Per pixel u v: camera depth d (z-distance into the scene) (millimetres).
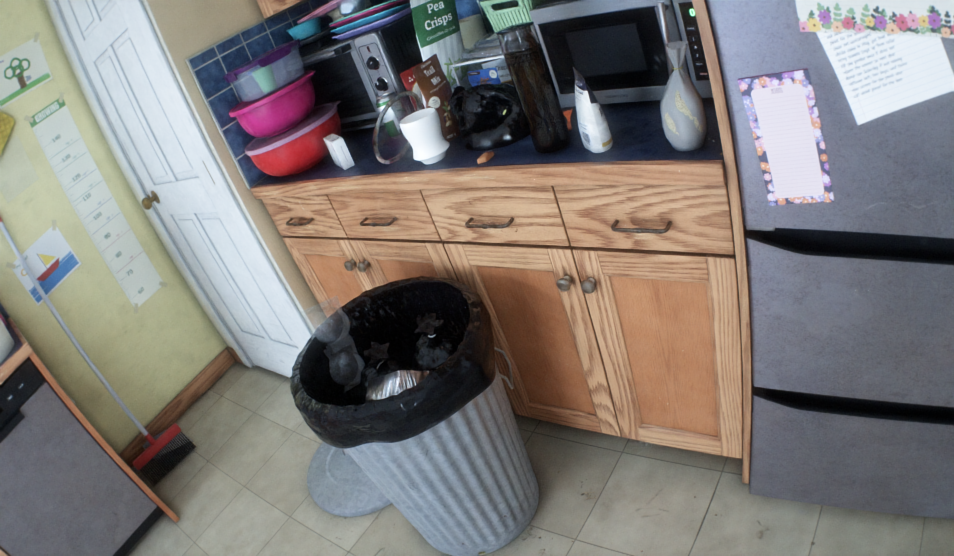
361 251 1607
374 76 1565
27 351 1427
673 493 1389
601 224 1097
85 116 2024
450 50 1473
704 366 1178
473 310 1239
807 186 721
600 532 1376
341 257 1705
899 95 562
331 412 1113
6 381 1375
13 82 1717
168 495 2028
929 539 916
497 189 1190
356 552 1568
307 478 1864
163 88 1577
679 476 1426
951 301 659
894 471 904
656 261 1076
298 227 1720
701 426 1298
